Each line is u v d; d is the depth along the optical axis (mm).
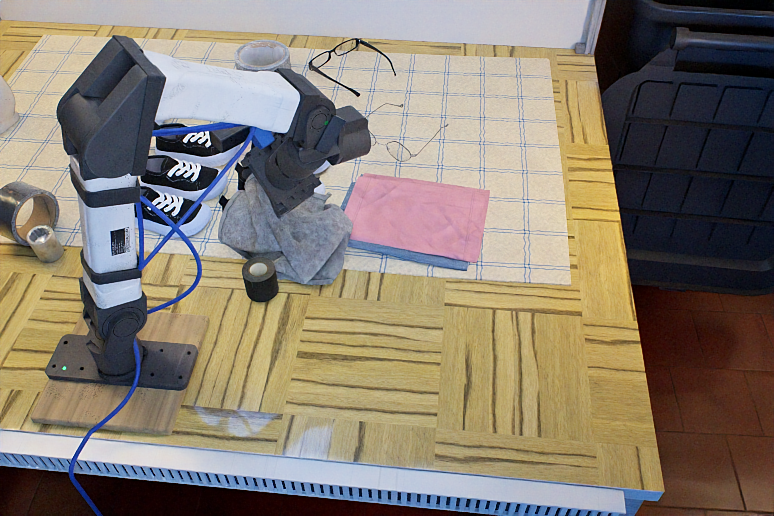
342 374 1005
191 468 914
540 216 1210
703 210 1833
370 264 1139
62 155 1326
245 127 998
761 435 1814
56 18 1644
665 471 1751
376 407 969
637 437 937
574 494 888
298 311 1080
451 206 1215
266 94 827
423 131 1368
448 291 1105
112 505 1702
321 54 1499
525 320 1066
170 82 736
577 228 1195
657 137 1721
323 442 935
